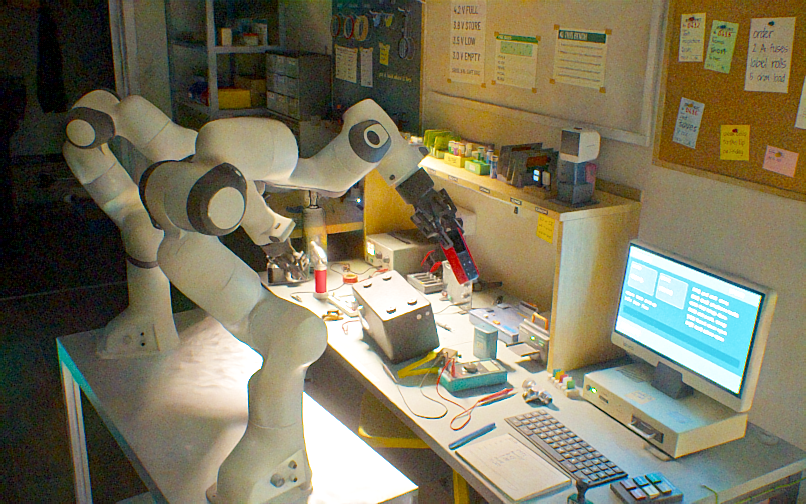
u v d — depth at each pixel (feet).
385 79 10.312
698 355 5.639
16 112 17.773
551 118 7.532
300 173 5.201
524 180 7.018
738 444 5.646
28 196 21.351
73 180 21.367
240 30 13.548
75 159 6.619
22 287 15.749
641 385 6.025
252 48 12.935
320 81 11.813
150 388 6.617
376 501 5.185
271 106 12.797
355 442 5.871
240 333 5.019
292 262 7.182
